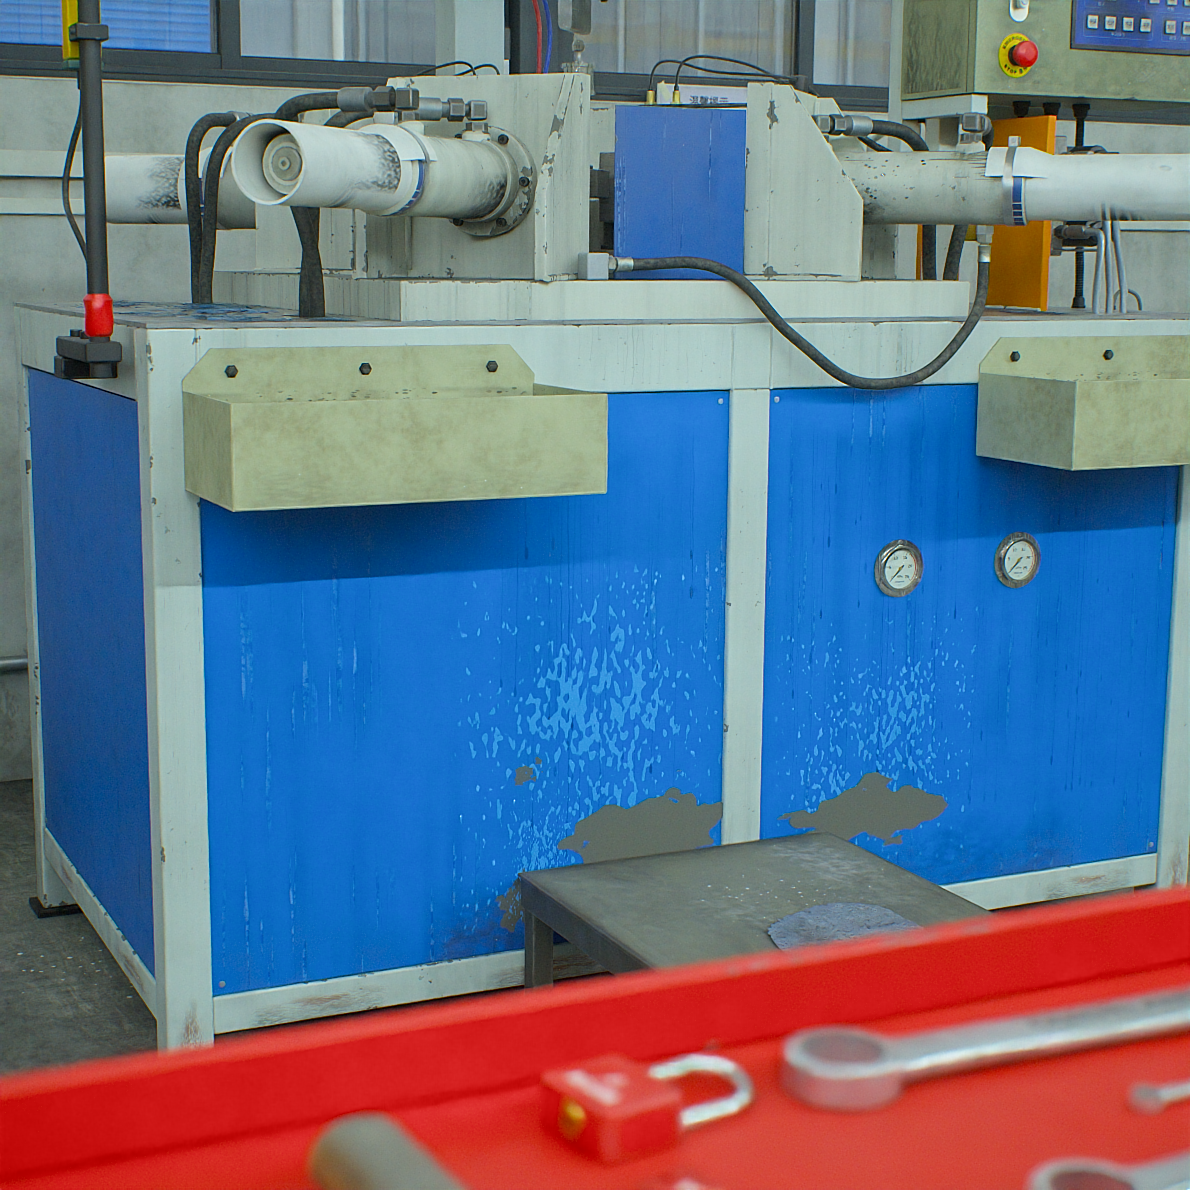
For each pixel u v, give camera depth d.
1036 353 2.926
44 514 3.107
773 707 2.842
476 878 2.683
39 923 3.270
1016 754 3.043
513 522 2.625
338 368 2.477
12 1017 2.871
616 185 2.683
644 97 4.516
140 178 3.219
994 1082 0.715
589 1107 0.650
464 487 2.340
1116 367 2.993
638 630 2.725
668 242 2.729
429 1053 0.691
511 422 2.353
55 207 3.980
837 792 2.908
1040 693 3.044
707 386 2.706
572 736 2.708
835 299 2.774
